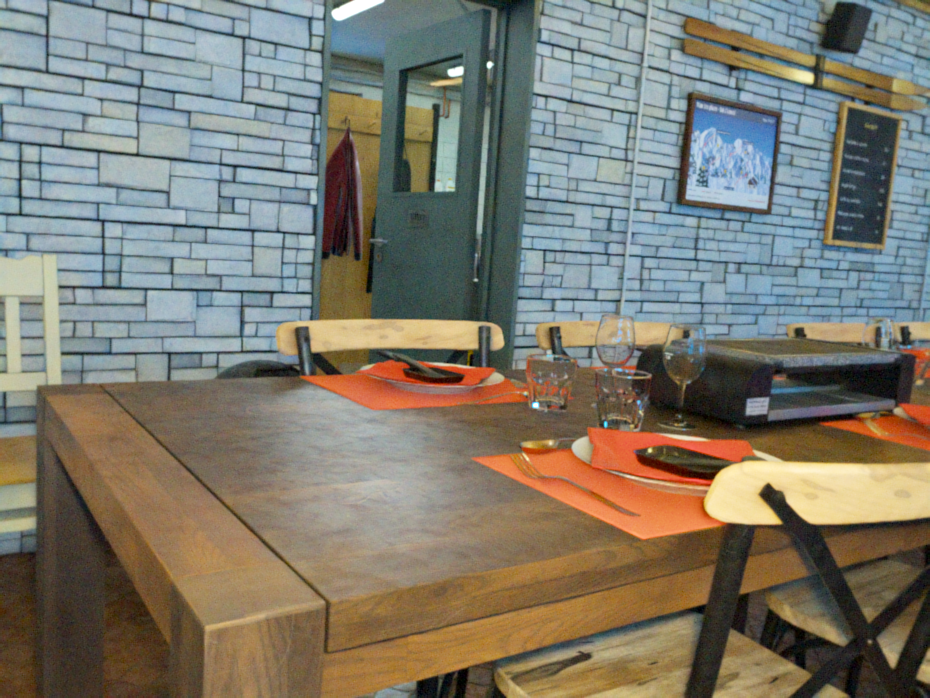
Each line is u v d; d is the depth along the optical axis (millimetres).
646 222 3813
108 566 2509
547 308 3549
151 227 2623
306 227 2899
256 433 1081
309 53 2819
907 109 4672
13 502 1844
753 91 4049
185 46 2588
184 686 597
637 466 997
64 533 1266
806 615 1383
